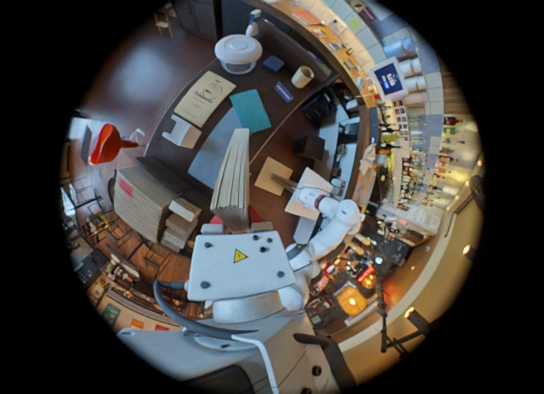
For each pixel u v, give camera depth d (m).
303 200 0.639
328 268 1.121
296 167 1.681
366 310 0.983
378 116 0.592
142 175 0.242
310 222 1.625
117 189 0.145
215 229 0.094
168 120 0.310
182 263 1.506
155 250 1.216
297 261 0.343
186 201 0.348
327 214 0.523
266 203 1.702
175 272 1.498
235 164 0.117
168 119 0.309
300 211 0.730
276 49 0.287
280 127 1.407
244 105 0.407
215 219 0.110
